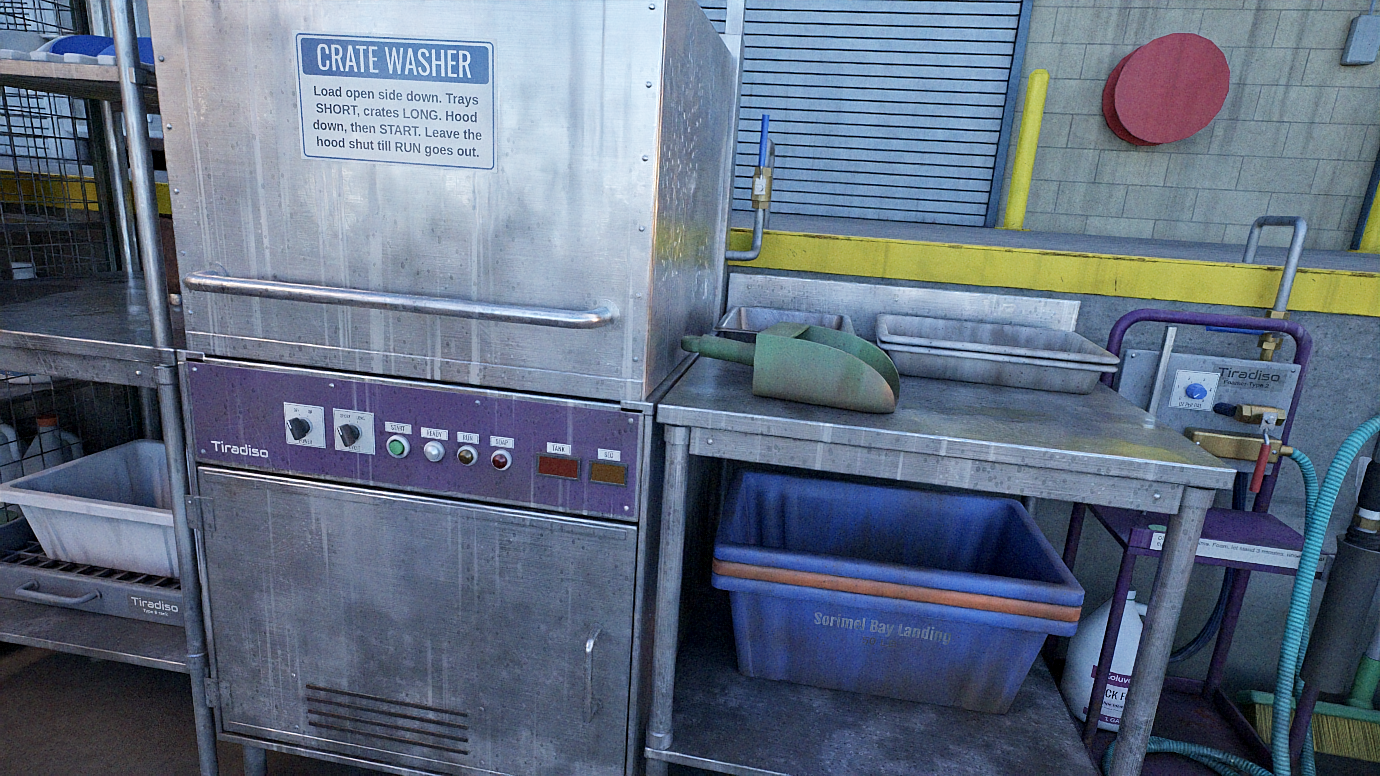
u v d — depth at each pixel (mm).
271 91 1073
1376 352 1593
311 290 1059
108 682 1742
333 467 1200
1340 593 1253
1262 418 1449
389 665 1275
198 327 1188
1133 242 3374
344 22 1031
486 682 1248
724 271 1682
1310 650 1301
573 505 1140
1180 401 1527
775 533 1674
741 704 1357
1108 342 1553
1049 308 1616
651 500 1144
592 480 1121
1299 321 1604
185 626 1337
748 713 1334
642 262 1037
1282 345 1621
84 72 1117
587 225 1038
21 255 2137
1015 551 1505
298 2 1036
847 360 1083
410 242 1091
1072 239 3203
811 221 3365
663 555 1149
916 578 1267
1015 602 1252
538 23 986
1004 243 2157
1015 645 1314
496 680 1244
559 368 1096
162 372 1213
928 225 4380
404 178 1069
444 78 1024
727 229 1655
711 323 1668
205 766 1407
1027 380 1326
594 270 1051
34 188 1991
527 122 1019
